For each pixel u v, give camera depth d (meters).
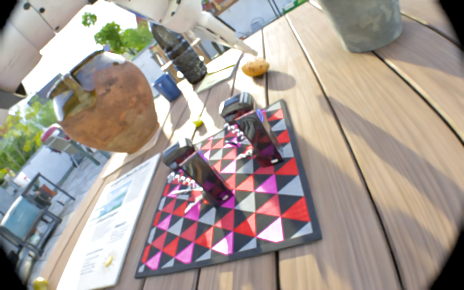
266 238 0.223
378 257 0.155
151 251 0.313
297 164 0.268
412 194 0.170
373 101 0.268
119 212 0.458
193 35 0.493
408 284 0.129
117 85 0.557
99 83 0.534
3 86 0.186
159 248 0.308
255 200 0.268
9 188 4.230
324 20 0.551
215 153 0.400
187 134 0.551
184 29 0.339
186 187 0.378
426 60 0.255
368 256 0.160
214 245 0.256
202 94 0.713
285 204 0.239
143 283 0.285
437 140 0.184
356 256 0.166
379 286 0.141
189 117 0.632
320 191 0.229
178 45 0.773
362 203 0.193
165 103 0.936
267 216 0.242
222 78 0.677
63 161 5.599
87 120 0.538
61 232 2.849
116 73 0.564
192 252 0.268
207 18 0.339
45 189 4.616
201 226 0.291
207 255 0.251
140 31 13.887
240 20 3.827
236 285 0.209
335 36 0.452
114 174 0.680
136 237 0.367
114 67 0.569
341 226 0.191
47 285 0.411
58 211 3.717
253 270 0.210
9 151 8.469
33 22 0.181
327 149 0.261
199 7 0.325
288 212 0.230
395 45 0.314
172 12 0.346
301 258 0.192
